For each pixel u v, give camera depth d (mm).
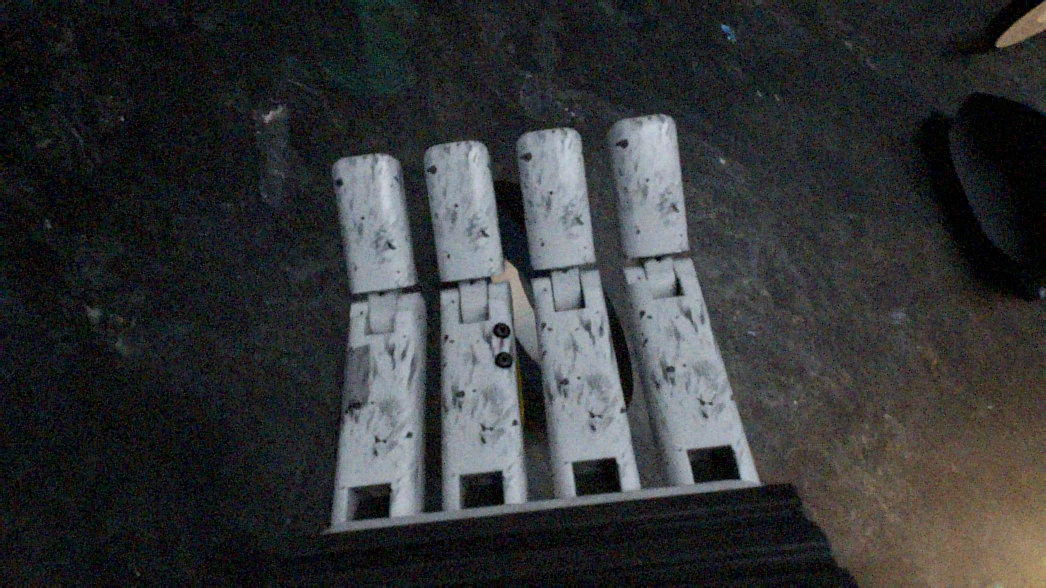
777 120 346
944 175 357
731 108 343
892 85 375
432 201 117
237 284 255
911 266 329
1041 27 401
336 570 76
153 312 245
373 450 102
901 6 402
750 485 83
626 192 115
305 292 260
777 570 67
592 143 316
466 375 108
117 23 286
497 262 118
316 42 304
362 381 109
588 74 331
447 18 325
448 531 78
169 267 252
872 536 272
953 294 328
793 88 357
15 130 259
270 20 303
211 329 247
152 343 241
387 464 100
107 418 229
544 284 119
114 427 228
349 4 316
